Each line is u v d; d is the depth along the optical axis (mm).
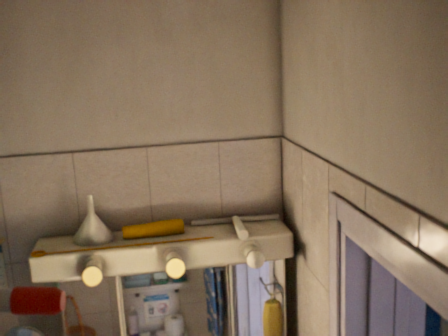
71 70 1480
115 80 1502
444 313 766
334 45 1132
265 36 1534
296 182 1471
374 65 950
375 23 931
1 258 1549
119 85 1506
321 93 1237
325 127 1229
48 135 1507
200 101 1546
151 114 1535
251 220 1591
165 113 1540
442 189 763
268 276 1511
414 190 844
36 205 1534
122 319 1496
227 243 1457
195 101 1544
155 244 1446
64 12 1447
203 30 1507
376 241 959
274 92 1571
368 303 1172
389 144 917
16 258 1557
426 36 771
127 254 1424
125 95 1514
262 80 1559
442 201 765
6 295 525
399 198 896
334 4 1112
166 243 1449
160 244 1444
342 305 1185
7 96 1471
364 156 1025
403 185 879
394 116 891
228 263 1472
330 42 1153
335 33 1120
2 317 1587
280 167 1611
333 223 1175
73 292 1443
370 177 1006
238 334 1535
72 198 1544
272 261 1504
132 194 1566
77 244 1467
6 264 1557
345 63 1081
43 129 1502
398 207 885
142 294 1471
